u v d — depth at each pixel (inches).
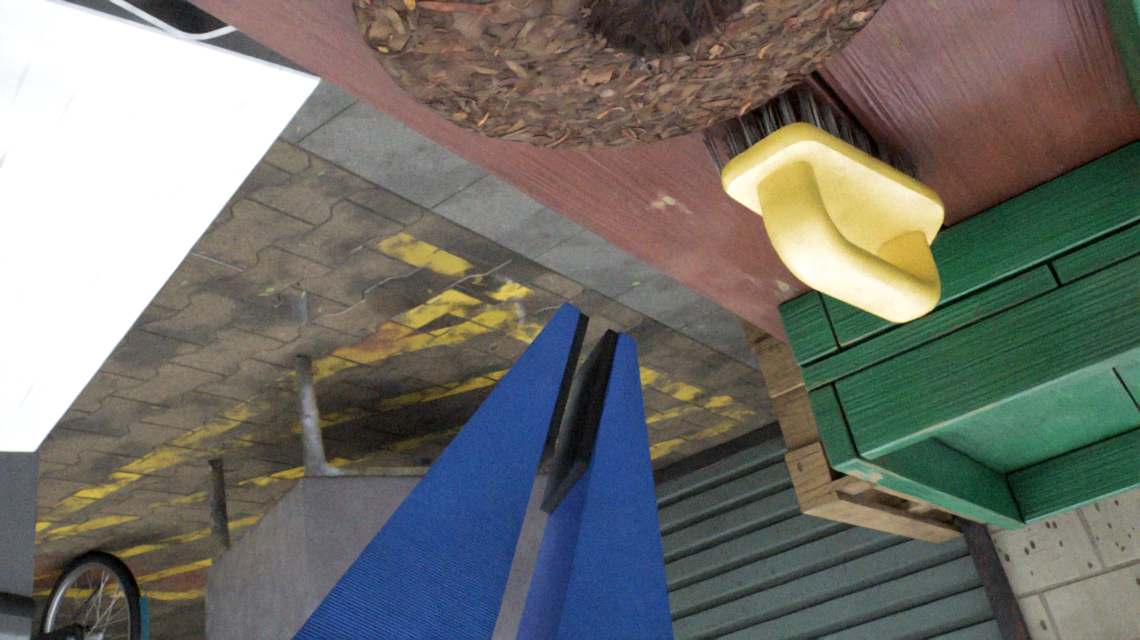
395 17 12.58
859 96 17.91
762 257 22.72
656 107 15.32
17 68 15.64
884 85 17.79
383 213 74.66
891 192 18.30
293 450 111.14
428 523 4.55
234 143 18.39
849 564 133.48
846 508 94.95
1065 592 117.45
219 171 18.99
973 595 124.34
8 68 15.60
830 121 17.67
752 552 141.41
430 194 73.97
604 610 4.70
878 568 131.35
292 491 86.23
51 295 21.28
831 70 17.02
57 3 14.76
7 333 22.16
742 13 13.70
